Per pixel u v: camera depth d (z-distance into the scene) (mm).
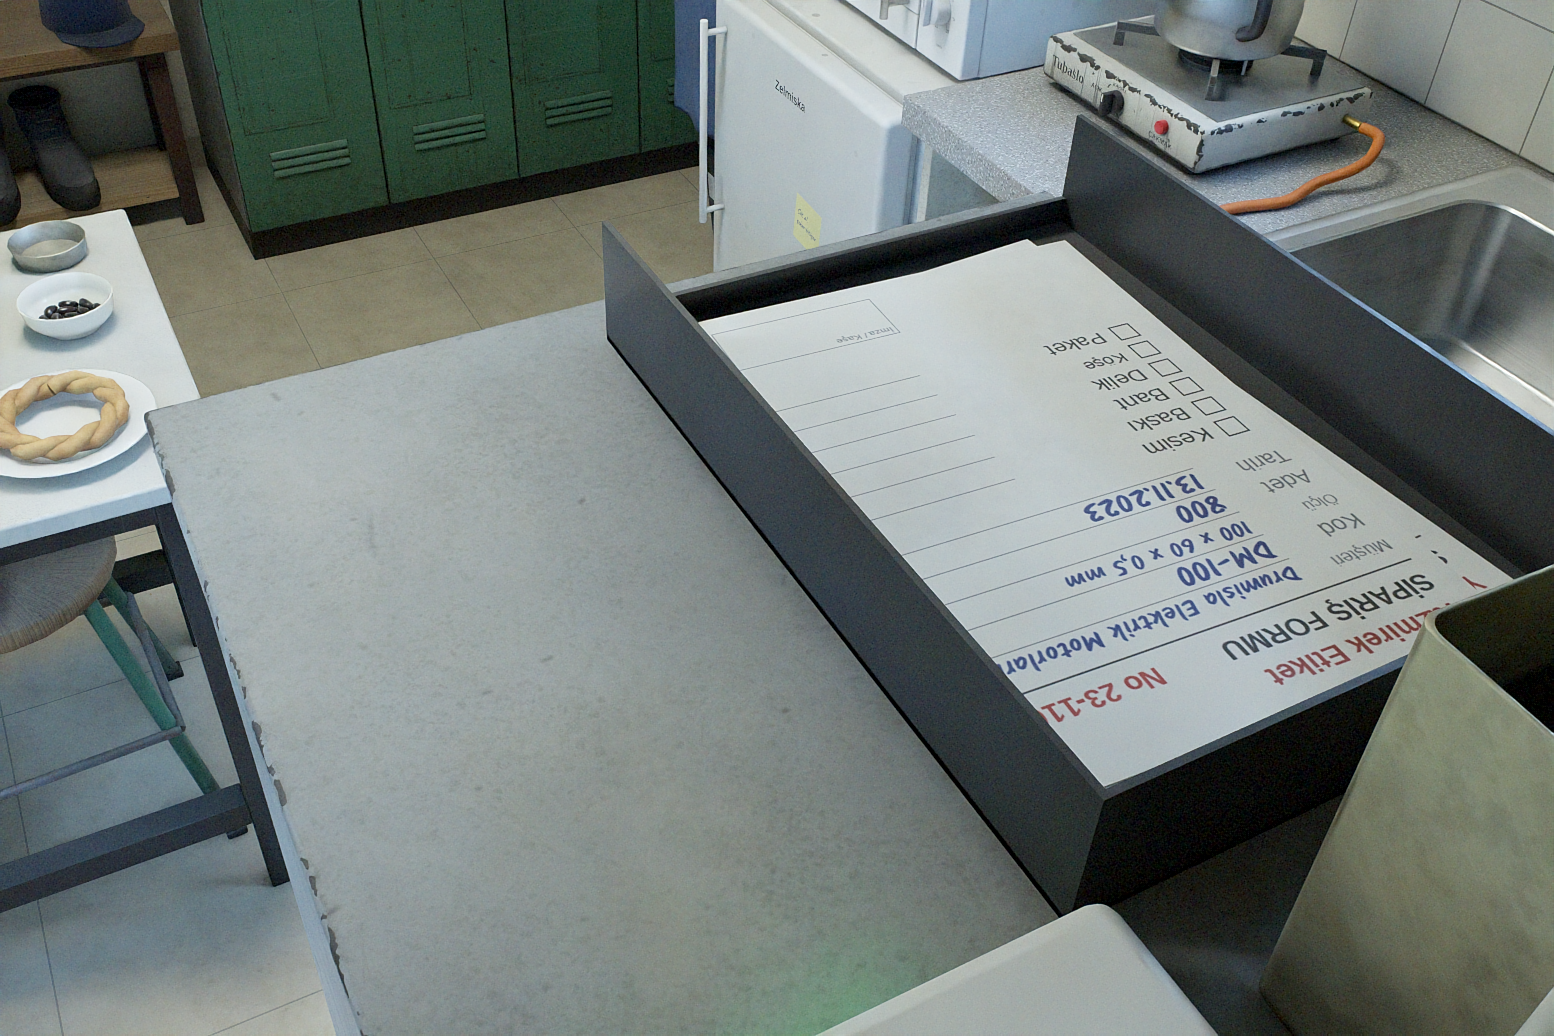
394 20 2982
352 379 633
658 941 429
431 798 465
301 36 2912
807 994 418
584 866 448
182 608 2252
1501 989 334
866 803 471
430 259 3211
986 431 613
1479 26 1773
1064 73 1837
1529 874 317
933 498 578
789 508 534
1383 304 1722
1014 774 440
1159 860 441
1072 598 538
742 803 469
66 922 1928
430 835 455
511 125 3247
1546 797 307
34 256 1811
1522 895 321
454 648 515
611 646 519
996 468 594
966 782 470
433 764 476
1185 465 600
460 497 577
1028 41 1983
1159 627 528
